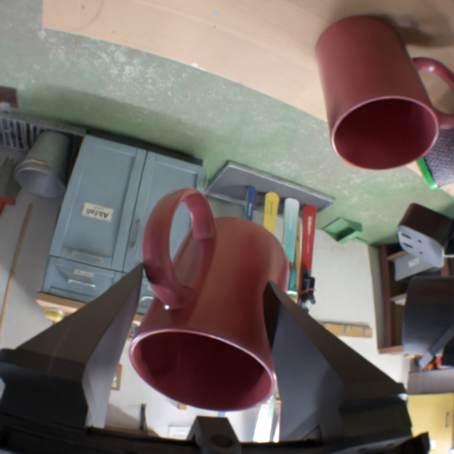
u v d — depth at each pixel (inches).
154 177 58.77
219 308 6.12
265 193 75.79
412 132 8.67
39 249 61.05
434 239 8.58
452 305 7.27
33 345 3.23
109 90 50.16
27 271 58.65
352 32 7.84
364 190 70.41
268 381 6.84
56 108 54.09
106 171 55.51
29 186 59.91
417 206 9.45
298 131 56.02
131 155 58.40
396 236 90.17
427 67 8.52
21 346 3.15
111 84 48.90
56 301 44.63
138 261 52.57
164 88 49.54
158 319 6.15
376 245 97.53
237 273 6.98
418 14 7.42
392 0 7.27
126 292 4.89
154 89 49.82
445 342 7.12
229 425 3.47
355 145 9.56
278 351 5.46
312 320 5.05
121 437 3.55
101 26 9.35
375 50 7.25
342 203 76.84
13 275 54.17
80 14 8.82
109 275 49.71
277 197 75.51
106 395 4.52
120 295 4.76
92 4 8.49
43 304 46.38
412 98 6.46
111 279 49.88
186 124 57.36
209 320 5.86
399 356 88.84
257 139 59.43
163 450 3.11
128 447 3.43
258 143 60.46
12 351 3.06
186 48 10.25
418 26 7.81
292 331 5.05
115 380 53.80
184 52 10.42
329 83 8.24
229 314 6.06
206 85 48.43
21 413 3.13
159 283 5.94
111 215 53.21
